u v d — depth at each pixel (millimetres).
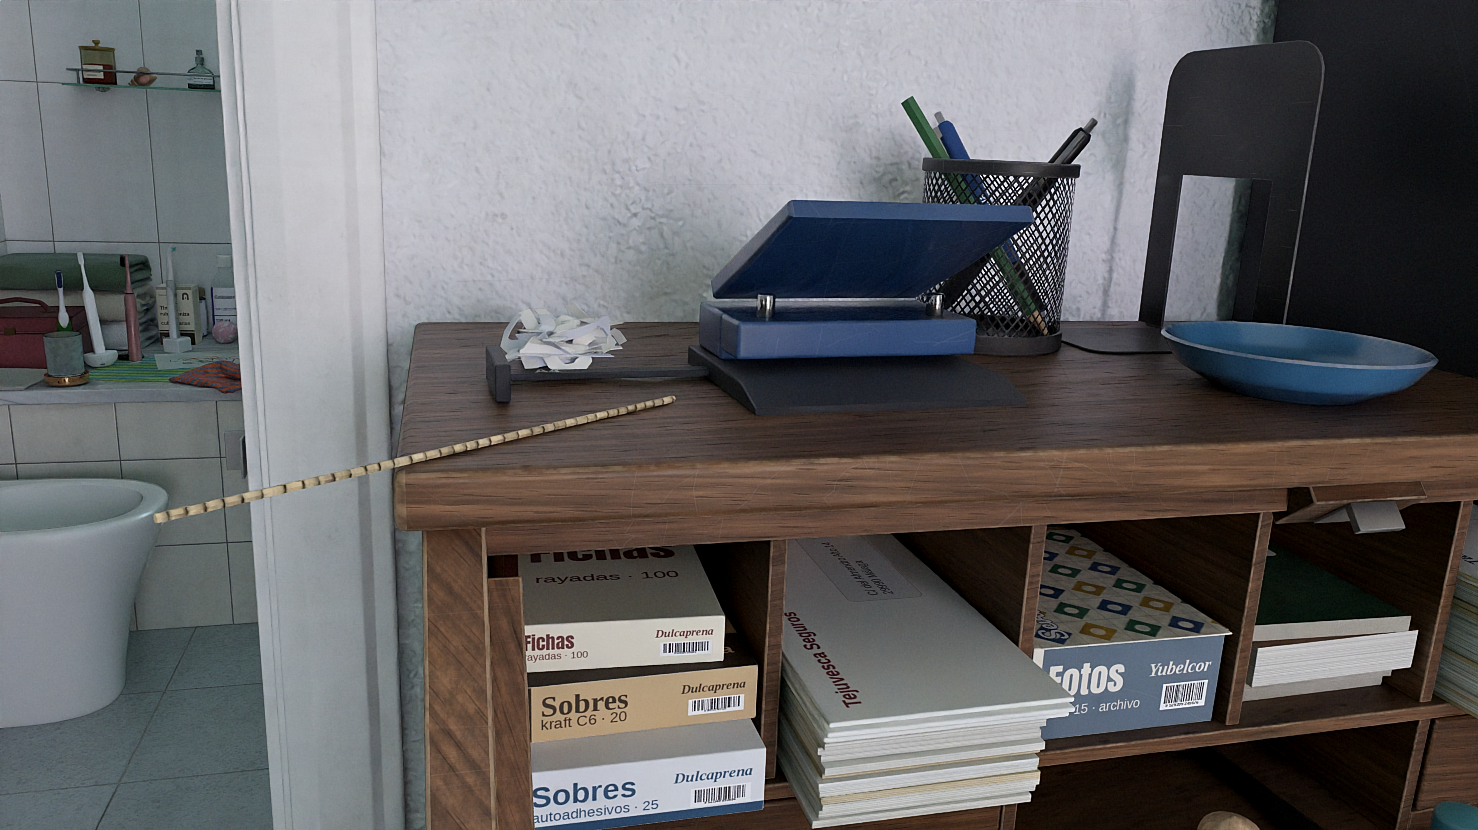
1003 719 454
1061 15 663
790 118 635
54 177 2804
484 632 338
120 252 2886
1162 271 672
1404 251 596
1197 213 721
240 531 2455
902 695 456
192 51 2816
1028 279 588
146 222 2885
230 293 2888
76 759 1949
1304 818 599
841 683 464
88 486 2200
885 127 651
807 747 471
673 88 614
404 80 577
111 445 2342
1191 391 497
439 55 578
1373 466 428
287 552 608
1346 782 638
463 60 582
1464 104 559
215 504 291
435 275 605
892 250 447
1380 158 609
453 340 543
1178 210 658
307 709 631
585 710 461
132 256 2760
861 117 646
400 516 334
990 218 424
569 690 457
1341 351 534
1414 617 590
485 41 583
